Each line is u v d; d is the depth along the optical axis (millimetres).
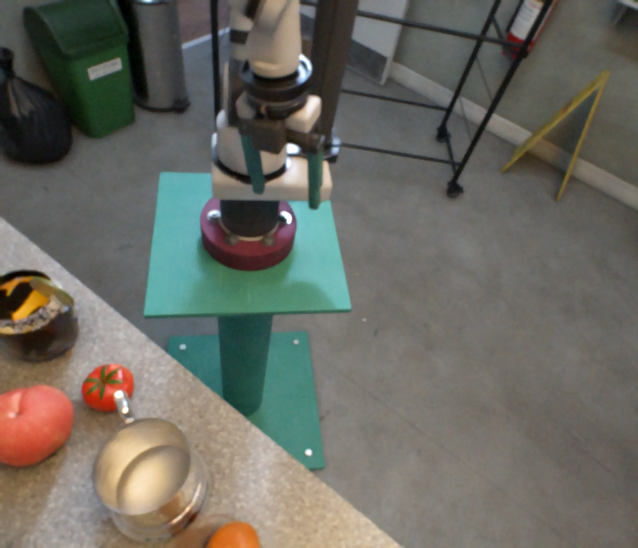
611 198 2584
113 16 1855
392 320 1800
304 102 443
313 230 854
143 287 1688
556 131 2566
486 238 2190
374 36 2694
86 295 629
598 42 2203
